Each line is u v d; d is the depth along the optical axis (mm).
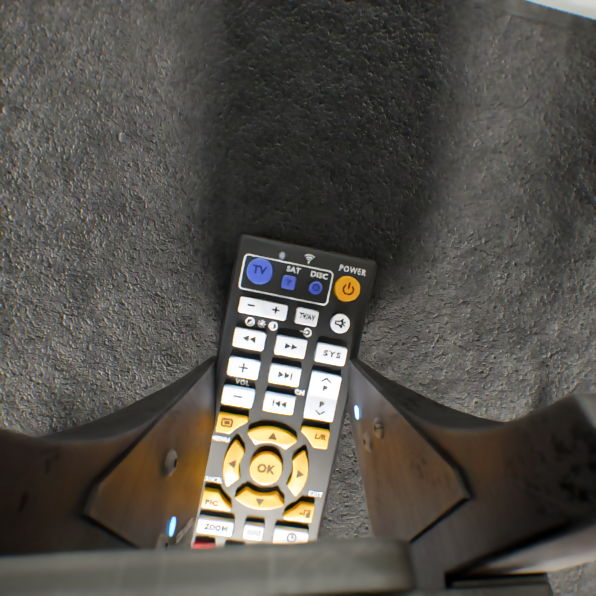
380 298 158
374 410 105
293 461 137
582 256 165
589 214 164
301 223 153
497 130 157
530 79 157
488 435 52
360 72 151
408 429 79
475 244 160
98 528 57
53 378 149
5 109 140
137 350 151
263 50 147
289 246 133
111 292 149
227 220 150
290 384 135
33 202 143
